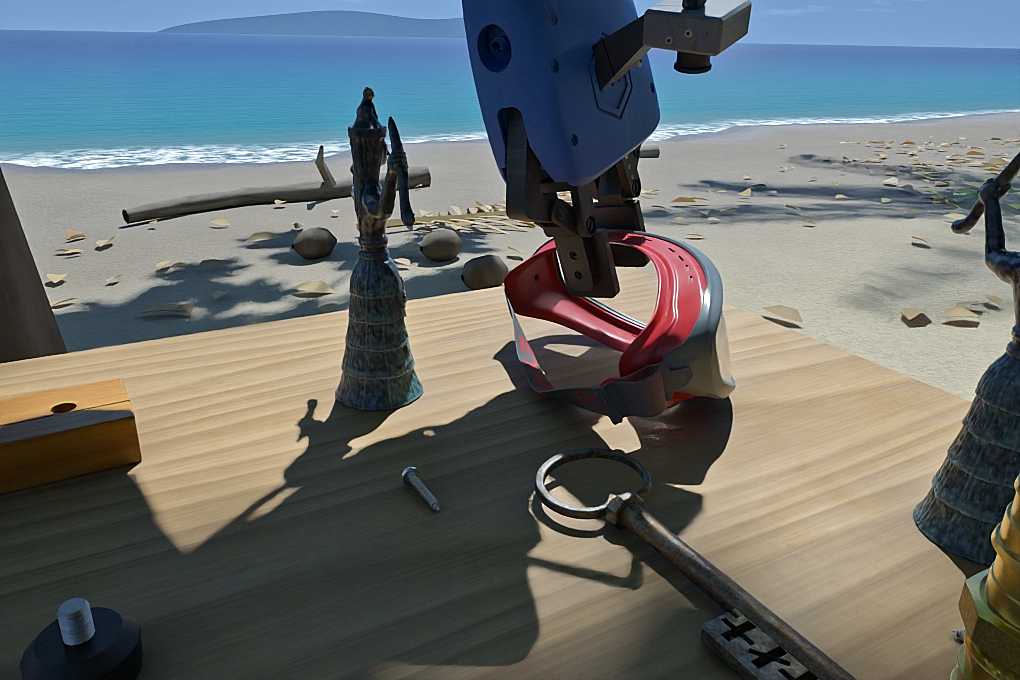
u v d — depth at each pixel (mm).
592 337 457
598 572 262
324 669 220
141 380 400
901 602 251
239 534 279
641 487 313
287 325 480
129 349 439
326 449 337
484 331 476
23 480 302
